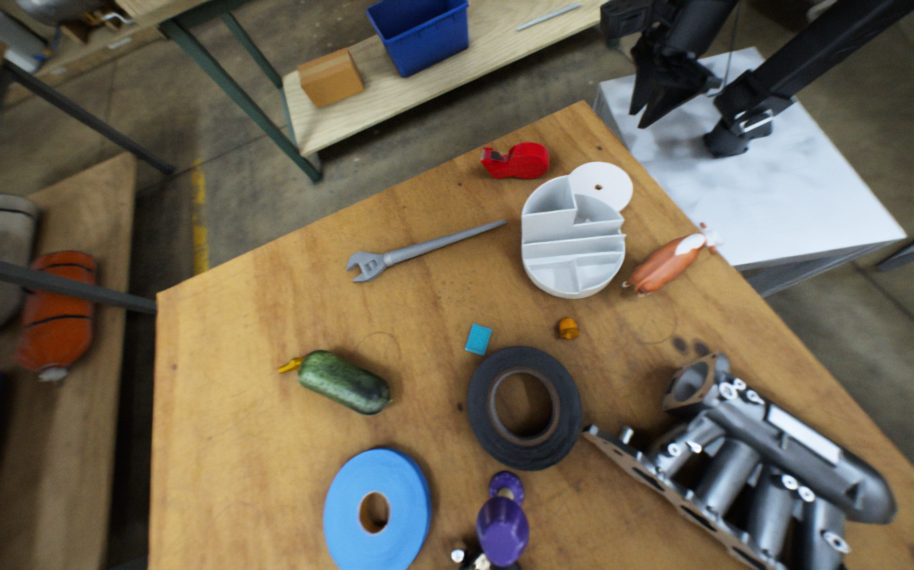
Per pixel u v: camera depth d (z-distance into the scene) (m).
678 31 0.375
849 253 0.557
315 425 0.495
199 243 1.747
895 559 0.337
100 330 1.385
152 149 2.158
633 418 0.426
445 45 1.619
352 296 0.572
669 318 0.466
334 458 0.472
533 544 0.394
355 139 1.852
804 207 0.554
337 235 0.630
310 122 1.680
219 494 0.480
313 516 0.447
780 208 0.561
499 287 0.530
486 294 0.529
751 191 0.582
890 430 0.960
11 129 2.599
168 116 2.278
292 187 1.790
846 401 0.394
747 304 0.456
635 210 0.541
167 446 0.524
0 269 1.076
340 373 0.470
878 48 1.480
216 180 1.924
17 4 2.624
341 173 1.766
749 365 0.427
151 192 1.986
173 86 2.423
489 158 0.573
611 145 0.600
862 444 0.377
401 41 1.508
